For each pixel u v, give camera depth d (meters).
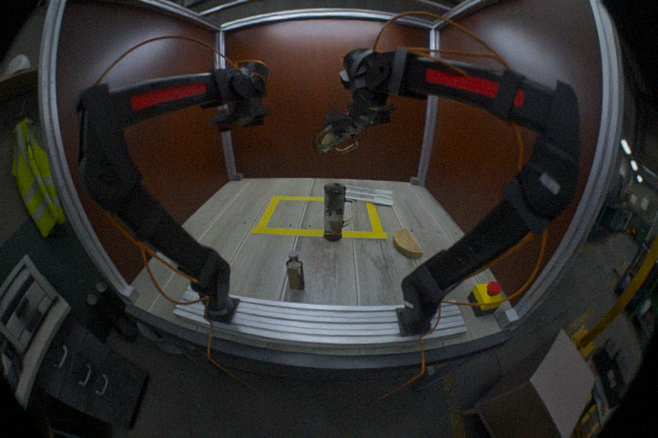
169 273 0.494
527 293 0.285
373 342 0.327
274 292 0.470
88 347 0.333
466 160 0.634
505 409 0.305
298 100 0.902
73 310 0.520
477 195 0.577
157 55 0.399
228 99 0.274
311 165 1.086
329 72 0.815
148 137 0.486
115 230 0.386
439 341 0.331
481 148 0.532
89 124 0.085
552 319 0.767
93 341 0.375
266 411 0.665
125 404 0.370
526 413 0.200
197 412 0.577
